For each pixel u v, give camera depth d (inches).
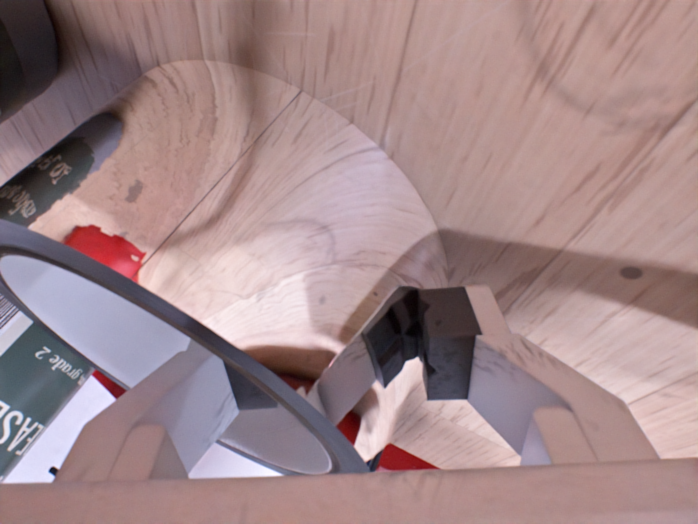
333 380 2.84
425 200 3.80
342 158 3.34
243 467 23.10
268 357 2.57
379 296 3.25
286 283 2.77
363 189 3.35
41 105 5.34
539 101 2.76
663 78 2.38
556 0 2.33
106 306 5.38
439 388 3.46
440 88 2.99
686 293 3.34
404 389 3.74
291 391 2.67
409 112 3.23
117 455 2.49
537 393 2.75
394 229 3.47
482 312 3.32
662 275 3.32
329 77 3.30
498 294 4.30
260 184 2.96
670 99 2.44
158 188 2.75
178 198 2.74
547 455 2.30
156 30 3.68
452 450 8.02
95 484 2.07
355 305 3.06
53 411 6.90
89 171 2.84
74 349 5.19
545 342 4.53
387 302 3.32
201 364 3.09
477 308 3.36
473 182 3.44
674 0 2.12
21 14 3.74
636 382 4.38
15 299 4.46
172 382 2.94
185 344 6.00
